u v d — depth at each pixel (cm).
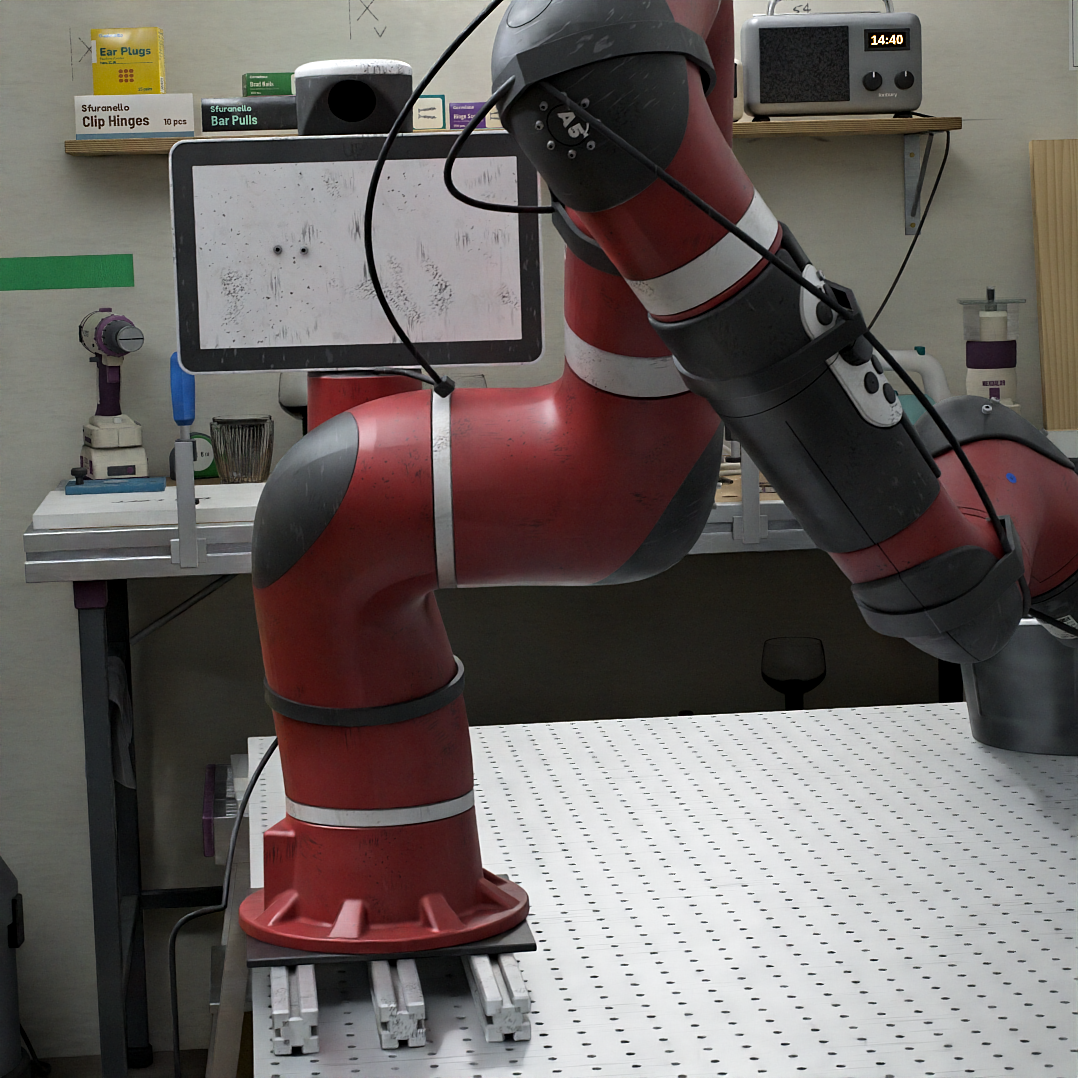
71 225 390.1
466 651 403.6
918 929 198.5
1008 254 405.3
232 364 185.6
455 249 184.8
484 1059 171.0
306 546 178.4
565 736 275.7
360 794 185.4
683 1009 180.4
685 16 144.7
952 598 156.0
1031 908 203.4
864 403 149.7
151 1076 393.9
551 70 139.0
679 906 207.1
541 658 404.9
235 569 328.9
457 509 174.9
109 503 340.1
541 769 259.7
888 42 387.1
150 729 399.9
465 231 184.7
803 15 387.6
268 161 184.0
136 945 395.9
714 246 144.0
